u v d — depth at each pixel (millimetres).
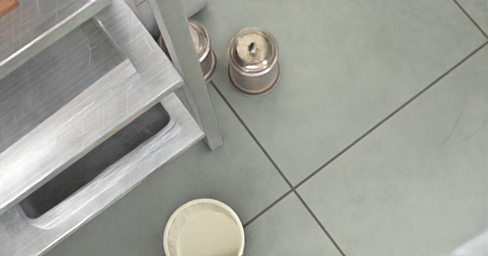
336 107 1499
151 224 1451
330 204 1450
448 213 1438
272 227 1442
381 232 1433
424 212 1440
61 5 662
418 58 1520
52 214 1220
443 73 1510
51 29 657
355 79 1513
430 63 1516
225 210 1347
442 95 1498
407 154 1470
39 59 1012
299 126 1491
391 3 1552
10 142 984
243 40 1390
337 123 1490
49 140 975
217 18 1556
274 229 1441
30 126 989
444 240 1425
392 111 1493
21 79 1006
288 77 1518
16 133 987
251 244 1435
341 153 1475
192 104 1160
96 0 664
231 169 1474
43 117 991
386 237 1430
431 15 1542
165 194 1465
